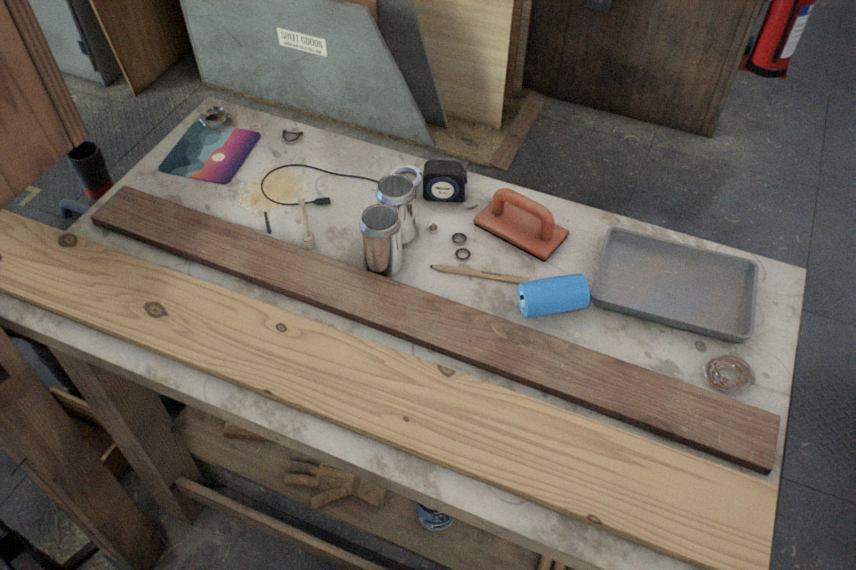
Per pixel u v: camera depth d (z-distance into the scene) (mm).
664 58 2633
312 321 1110
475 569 1486
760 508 920
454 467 961
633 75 2732
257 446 1664
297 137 1414
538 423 997
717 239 2441
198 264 1211
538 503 938
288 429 1012
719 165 2686
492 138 2756
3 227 1239
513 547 1515
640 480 944
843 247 2418
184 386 1057
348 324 1130
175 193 1323
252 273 1173
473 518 942
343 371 1052
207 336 1091
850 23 3331
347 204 1305
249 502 1840
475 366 1078
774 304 1158
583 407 1035
